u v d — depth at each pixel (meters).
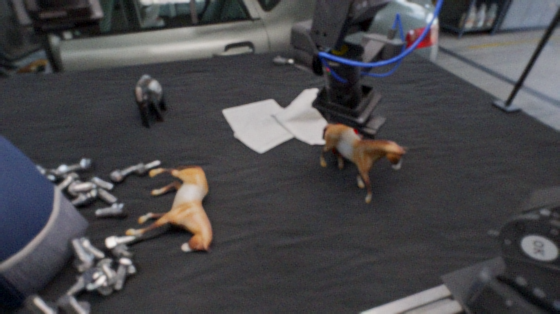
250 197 0.639
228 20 1.387
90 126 0.845
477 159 0.751
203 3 4.644
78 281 0.465
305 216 0.601
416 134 0.834
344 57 0.427
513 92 0.917
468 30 4.794
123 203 0.586
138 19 2.759
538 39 4.475
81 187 0.616
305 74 1.143
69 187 0.626
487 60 3.778
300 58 0.481
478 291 0.398
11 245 0.398
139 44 1.291
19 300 0.440
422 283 0.493
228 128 0.846
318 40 0.420
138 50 1.292
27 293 0.447
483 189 0.667
